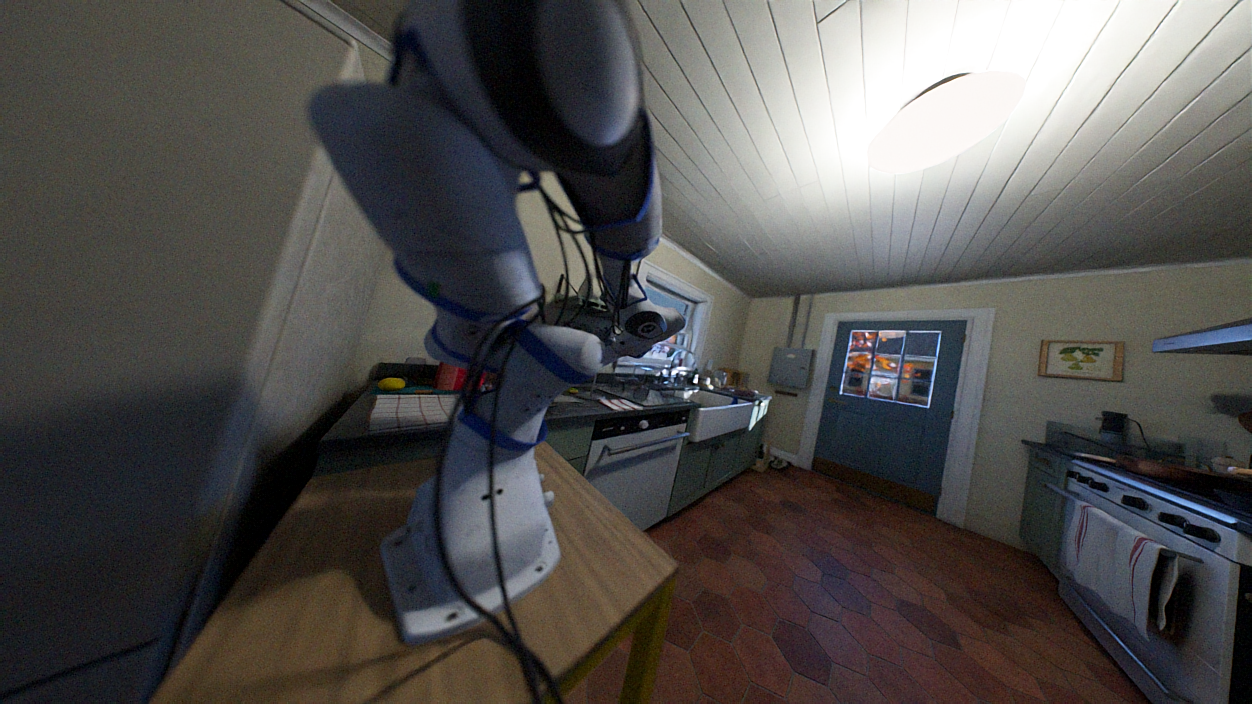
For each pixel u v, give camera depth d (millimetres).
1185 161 813
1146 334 1351
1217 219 1019
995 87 590
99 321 242
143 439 264
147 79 244
